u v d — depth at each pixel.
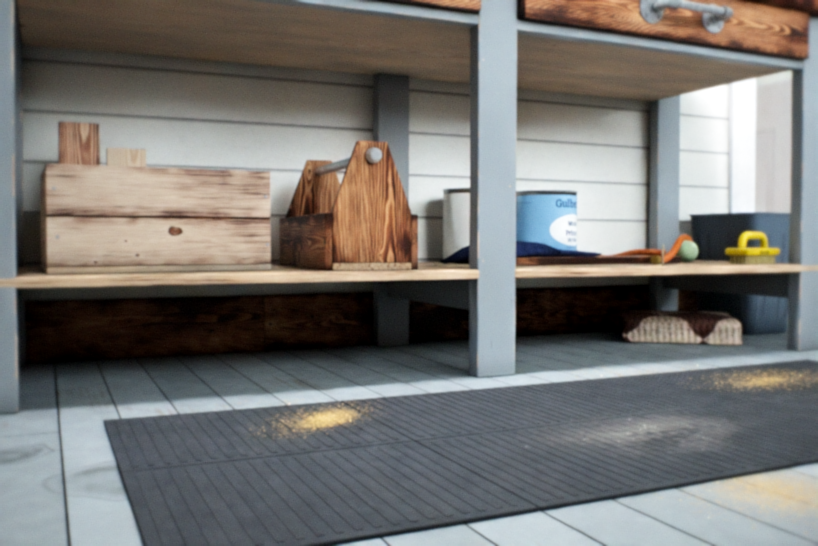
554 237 2.106
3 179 1.242
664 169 2.448
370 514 0.790
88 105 1.826
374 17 1.539
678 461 0.975
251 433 1.119
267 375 1.636
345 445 1.058
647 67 1.973
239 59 1.897
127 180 1.421
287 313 2.023
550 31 1.649
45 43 1.727
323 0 1.447
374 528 0.751
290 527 0.751
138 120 1.872
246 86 1.974
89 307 1.830
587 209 2.408
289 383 1.545
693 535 0.743
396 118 2.077
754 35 1.856
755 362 1.807
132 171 1.424
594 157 2.412
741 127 2.635
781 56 1.929
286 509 0.804
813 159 1.980
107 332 1.848
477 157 1.591
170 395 1.420
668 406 1.302
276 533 0.735
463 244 2.029
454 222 2.042
